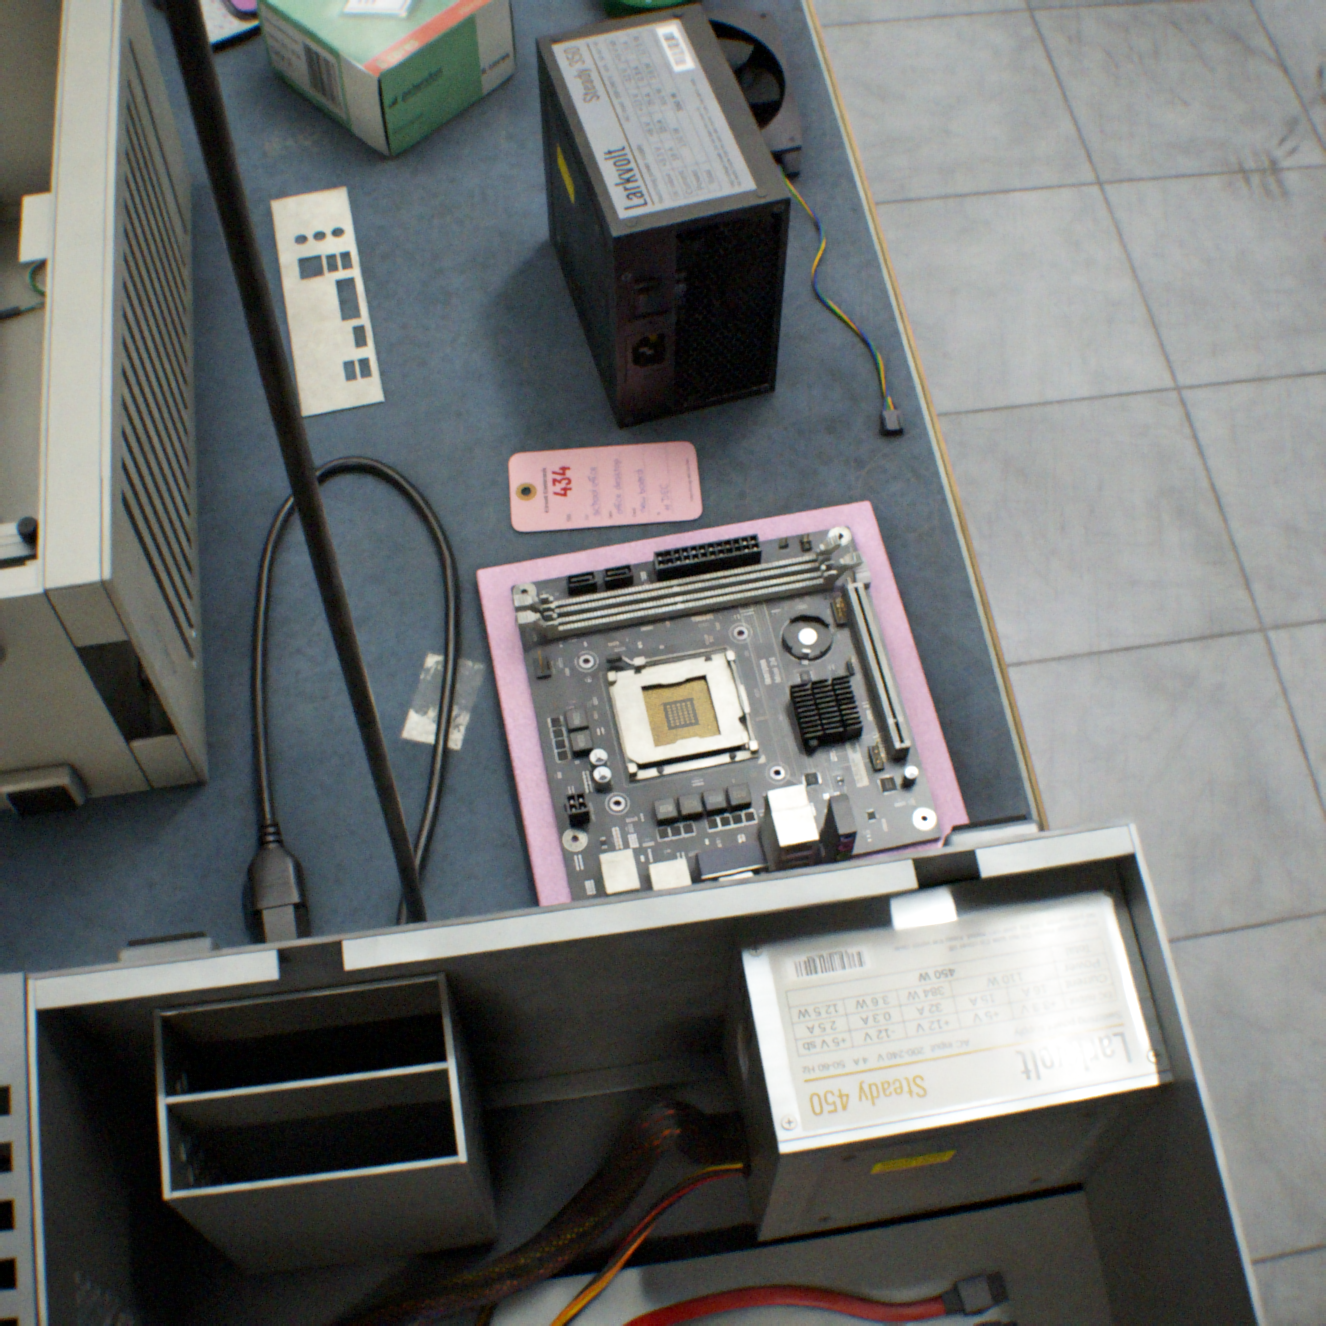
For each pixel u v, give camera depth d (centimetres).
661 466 95.6
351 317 100.7
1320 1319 149.1
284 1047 71.0
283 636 91.2
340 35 101.9
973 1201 75.3
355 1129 70.4
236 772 87.7
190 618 88.4
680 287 94.5
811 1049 63.3
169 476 87.4
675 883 82.6
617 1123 79.5
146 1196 73.2
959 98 215.5
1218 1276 59.9
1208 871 168.9
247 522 94.4
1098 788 173.0
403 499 95.0
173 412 90.6
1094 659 179.5
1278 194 208.7
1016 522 187.0
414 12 102.6
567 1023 74.2
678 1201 77.9
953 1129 62.9
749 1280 74.5
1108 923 65.4
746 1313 73.8
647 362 92.8
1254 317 199.8
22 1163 58.9
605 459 95.8
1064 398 194.4
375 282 101.8
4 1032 61.0
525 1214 77.6
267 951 62.7
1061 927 65.3
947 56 219.0
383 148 105.6
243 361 99.3
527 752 86.9
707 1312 73.5
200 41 31.0
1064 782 173.3
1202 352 197.4
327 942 62.9
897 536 93.7
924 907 65.8
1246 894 167.8
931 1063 63.1
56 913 84.3
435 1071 65.3
